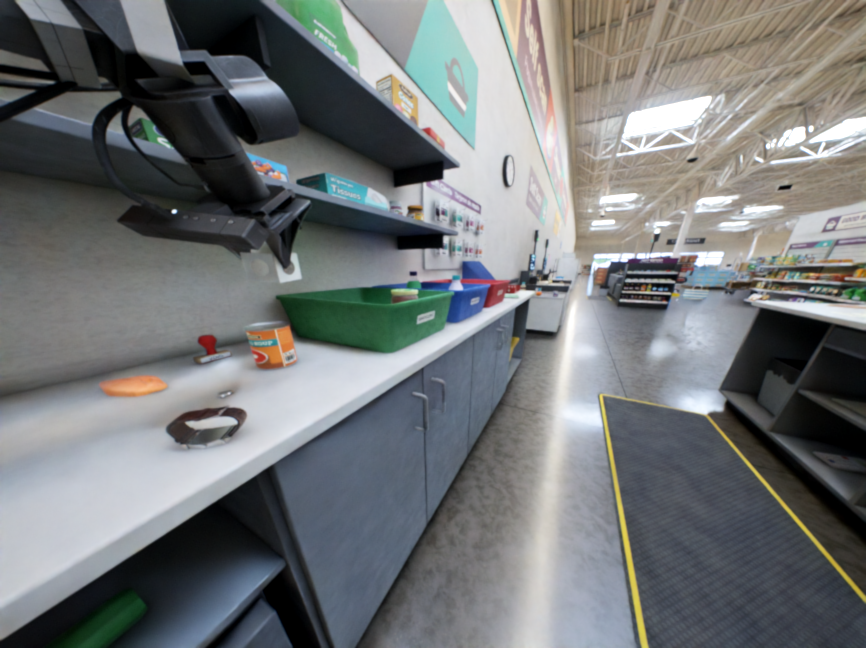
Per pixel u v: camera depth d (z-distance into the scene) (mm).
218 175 255
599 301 6721
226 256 629
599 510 965
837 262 4442
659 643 619
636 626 652
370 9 852
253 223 248
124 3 171
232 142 244
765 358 1555
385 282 1174
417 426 632
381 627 652
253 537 413
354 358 565
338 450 401
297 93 597
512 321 1487
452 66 1332
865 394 1086
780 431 1253
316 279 859
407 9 994
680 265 5177
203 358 530
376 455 496
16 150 306
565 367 2331
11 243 389
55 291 430
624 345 2981
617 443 1318
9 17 154
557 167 5417
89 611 324
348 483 436
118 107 206
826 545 845
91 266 457
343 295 889
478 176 1892
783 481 1096
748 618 663
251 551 392
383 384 459
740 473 1128
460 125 1513
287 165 716
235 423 331
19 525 201
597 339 3225
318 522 390
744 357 1598
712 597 705
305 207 337
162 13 179
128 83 206
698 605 689
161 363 535
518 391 1883
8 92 368
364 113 675
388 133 777
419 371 591
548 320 3324
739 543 843
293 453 329
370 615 589
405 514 660
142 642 297
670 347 2908
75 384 440
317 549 398
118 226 476
